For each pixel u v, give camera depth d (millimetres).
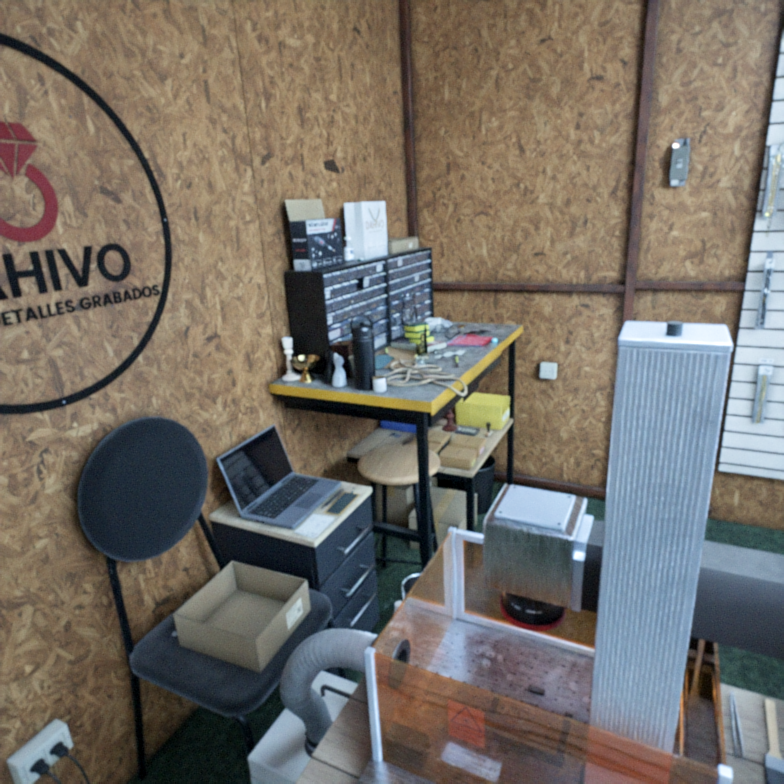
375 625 2127
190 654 1408
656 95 2273
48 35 1196
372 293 2338
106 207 1356
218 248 1701
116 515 1375
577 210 2536
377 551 2569
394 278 2458
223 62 1647
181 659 1394
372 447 2563
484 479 2757
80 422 1348
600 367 2705
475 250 2800
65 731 1345
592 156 2442
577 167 2482
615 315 2602
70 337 1305
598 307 2624
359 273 2201
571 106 2419
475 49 2517
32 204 1200
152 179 1461
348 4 2201
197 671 1355
